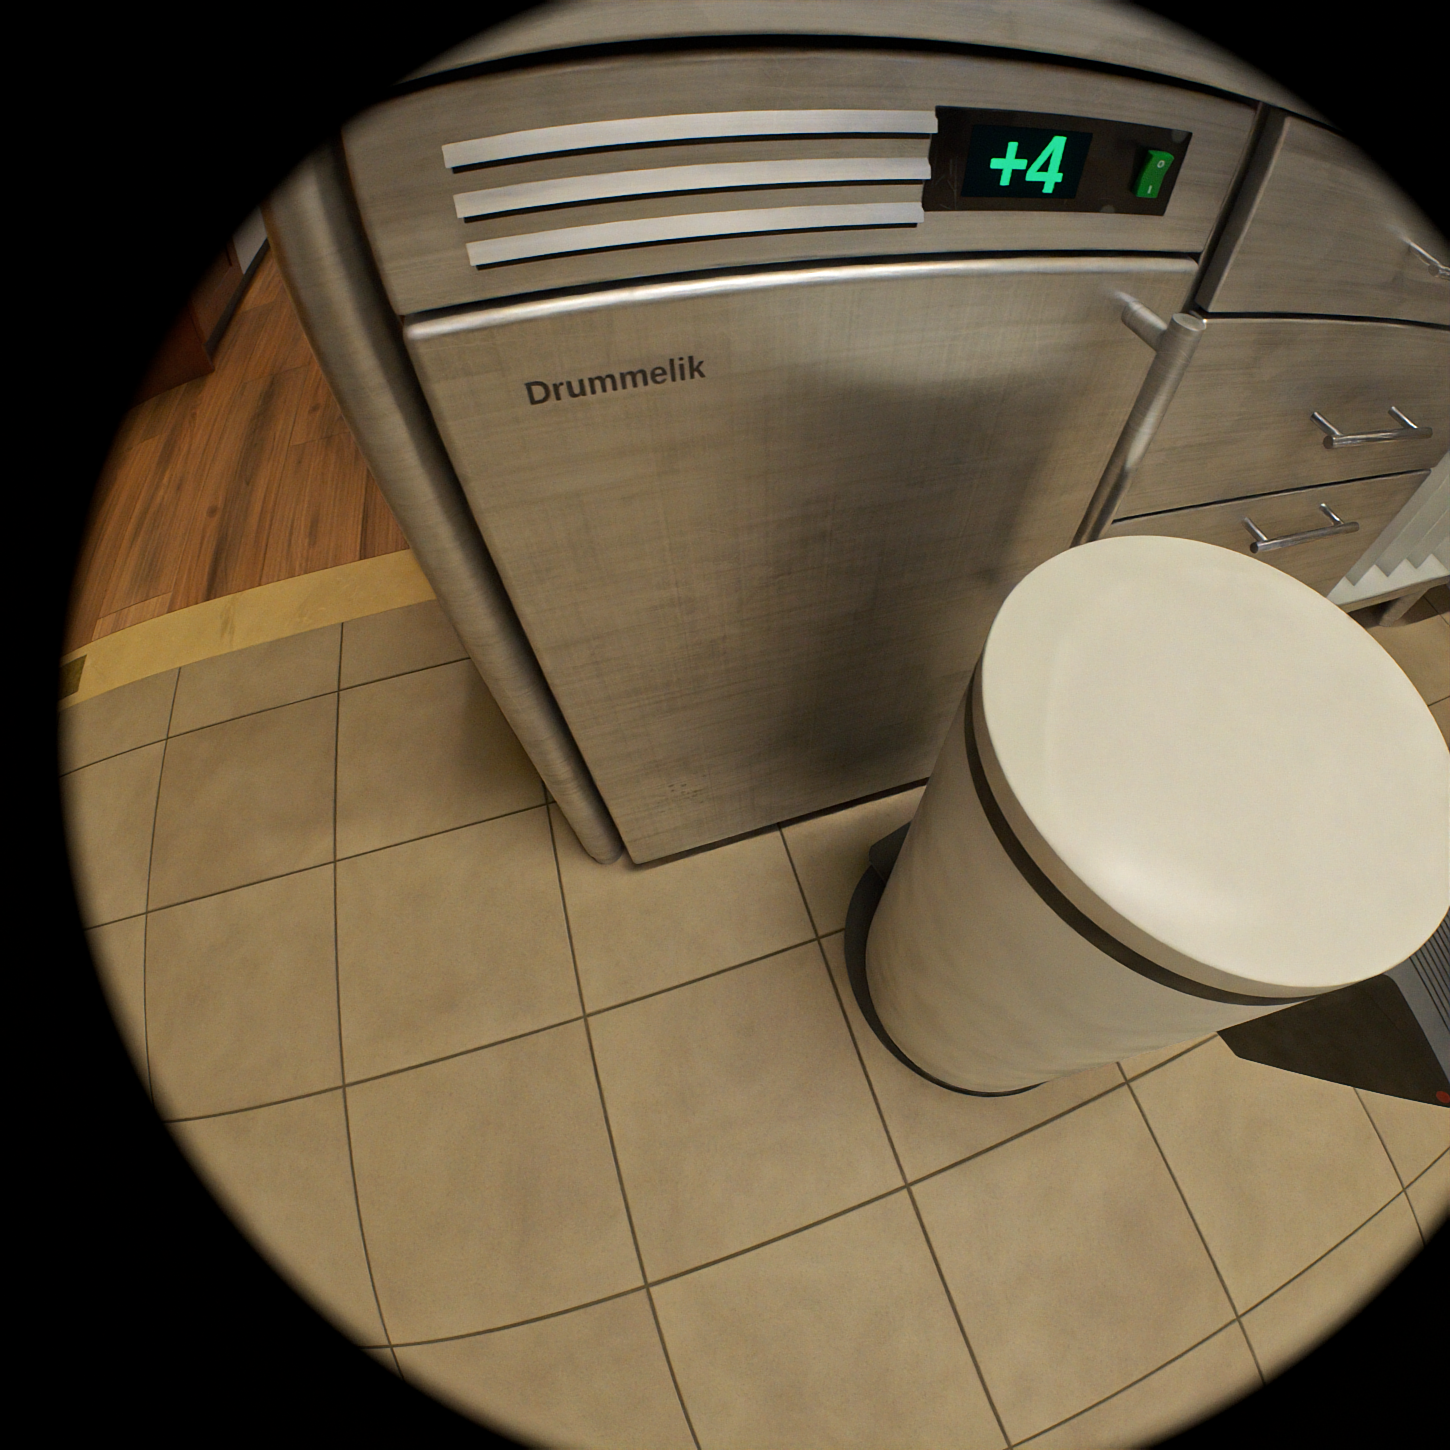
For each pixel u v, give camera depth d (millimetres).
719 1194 713
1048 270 385
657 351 349
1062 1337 653
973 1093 782
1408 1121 786
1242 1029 416
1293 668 386
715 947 862
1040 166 331
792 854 938
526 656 551
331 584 1138
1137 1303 673
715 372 371
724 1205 708
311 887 852
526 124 245
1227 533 692
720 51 247
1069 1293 678
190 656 1032
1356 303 471
